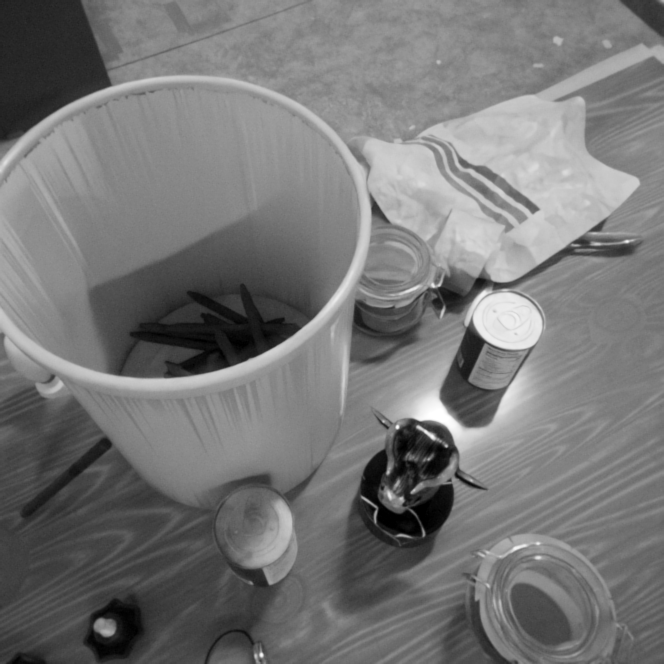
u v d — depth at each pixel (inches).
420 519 23.94
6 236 18.79
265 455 21.60
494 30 85.28
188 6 87.69
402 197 32.13
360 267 16.87
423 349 29.28
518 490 26.32
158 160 22.49
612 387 28.41
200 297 28.42
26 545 25.48
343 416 27.44
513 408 27.95
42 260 20.93
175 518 25.85
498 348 24.96
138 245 25.28
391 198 32.22
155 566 25.04
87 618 24.27
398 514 24.02
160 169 22.85
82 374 15.41
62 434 27.51
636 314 30.09
